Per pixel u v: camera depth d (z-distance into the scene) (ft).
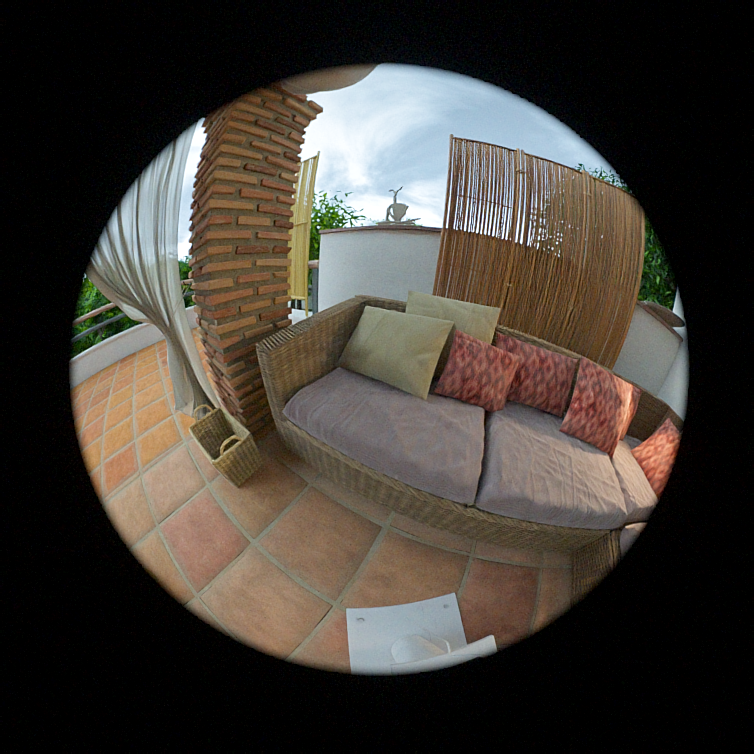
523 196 1.964
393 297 4.400
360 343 2.963
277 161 1.454
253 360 2.689
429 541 1.932
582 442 1.773
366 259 4.271
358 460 2.022
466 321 2.680
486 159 1.820
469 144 1.730
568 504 1.054
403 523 2.193
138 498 1.053
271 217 2.013
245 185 1.381
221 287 1.819
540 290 2.684
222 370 2.346
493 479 1.547
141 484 1.294
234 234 1.644
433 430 2.102
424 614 0.948
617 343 1.878
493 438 2.078
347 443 1.967
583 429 1.764
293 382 2.558
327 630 0.709
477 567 1.472
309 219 4.511
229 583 0.876
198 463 2.289
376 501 2.367
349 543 1.863
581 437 1.801
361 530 2.059
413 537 1.996
